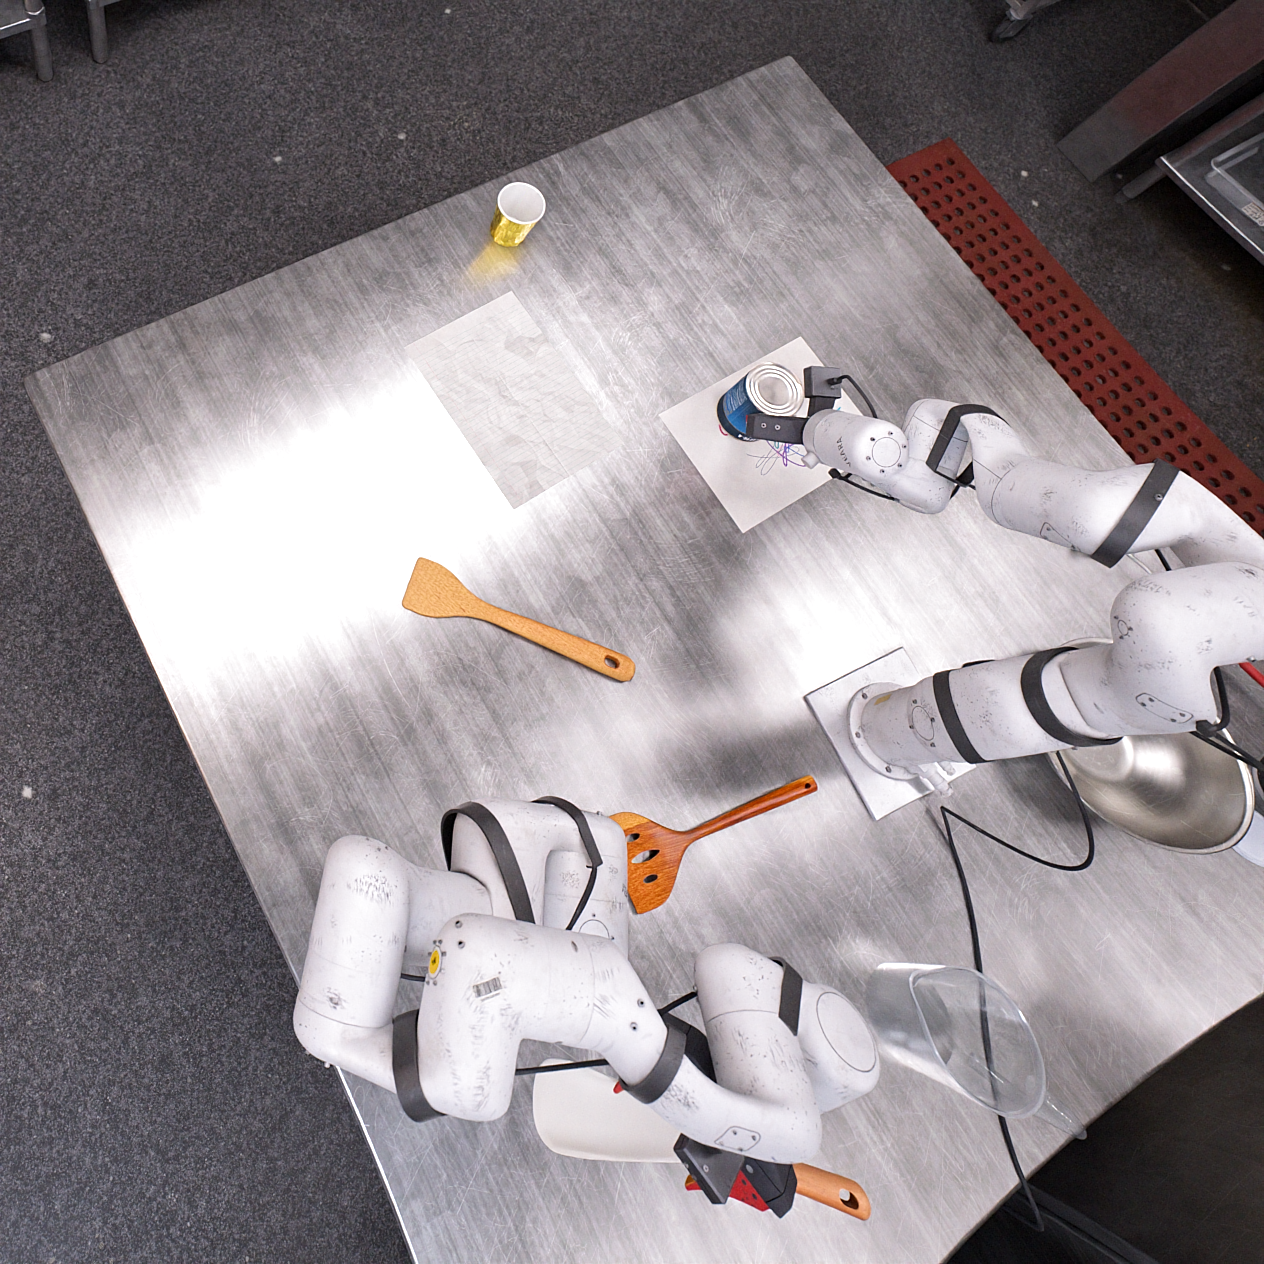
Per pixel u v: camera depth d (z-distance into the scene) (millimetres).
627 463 1751
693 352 1853
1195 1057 1695
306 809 1480
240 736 1511
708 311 1891
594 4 3324
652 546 1695
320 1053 984
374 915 1008
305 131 3005
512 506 1698
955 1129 1416
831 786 1568
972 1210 1389
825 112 2115
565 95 3159
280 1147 2017
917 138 3231
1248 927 1563
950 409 1397
